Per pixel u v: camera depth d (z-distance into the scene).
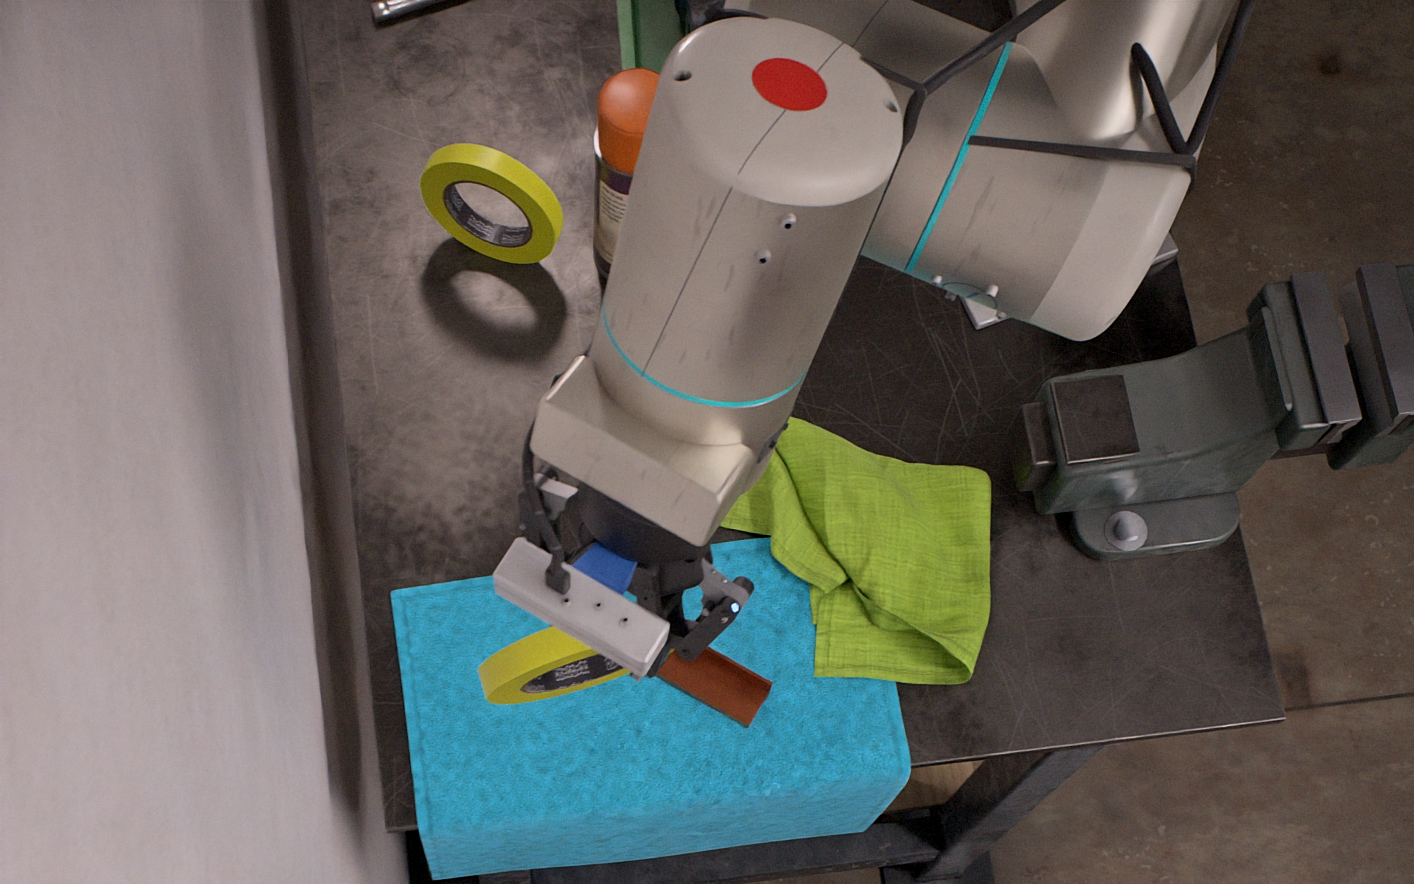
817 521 1.335
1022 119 0.661
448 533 1.355
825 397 1.382
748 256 0.620
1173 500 1.339
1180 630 1.331
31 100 0.674
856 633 1.326
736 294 0.637
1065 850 2.210
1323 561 2.305
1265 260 2.416
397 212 1.426
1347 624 2.283
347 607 1.721
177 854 0.762
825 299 0.655
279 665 1.169
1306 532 2.316
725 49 0.614
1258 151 2.458
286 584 1.261
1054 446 1.277
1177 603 1.337
